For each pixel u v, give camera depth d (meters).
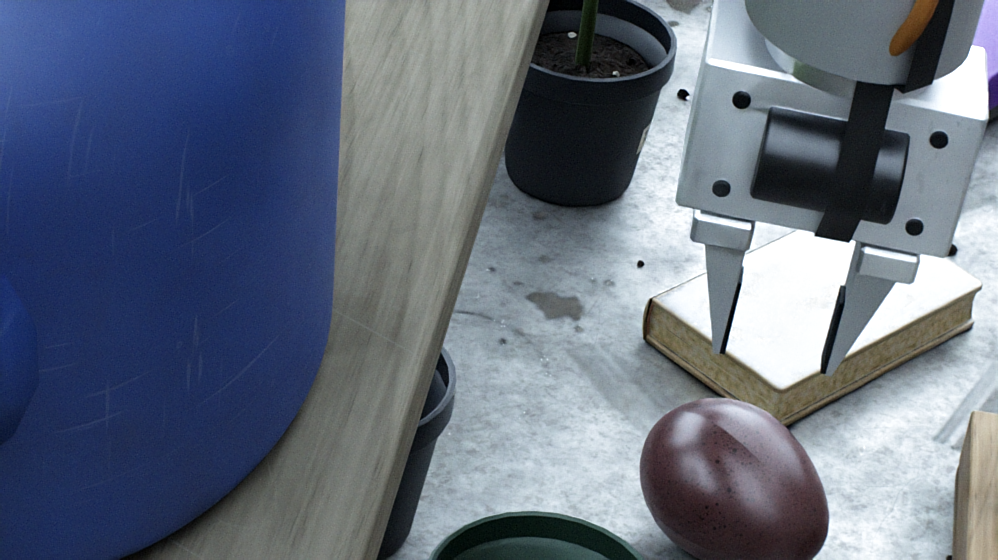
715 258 0.879
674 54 1.125
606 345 1.069
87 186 0.399
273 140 0.431
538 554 0.876
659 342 1.068
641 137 1.142
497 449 1.008
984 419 0.994
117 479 0.434
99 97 0.396
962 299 1.083
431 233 0.541
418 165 0.562
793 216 0.852
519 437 1.015
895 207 0.827
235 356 0.445
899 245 0.853
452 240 0.540
